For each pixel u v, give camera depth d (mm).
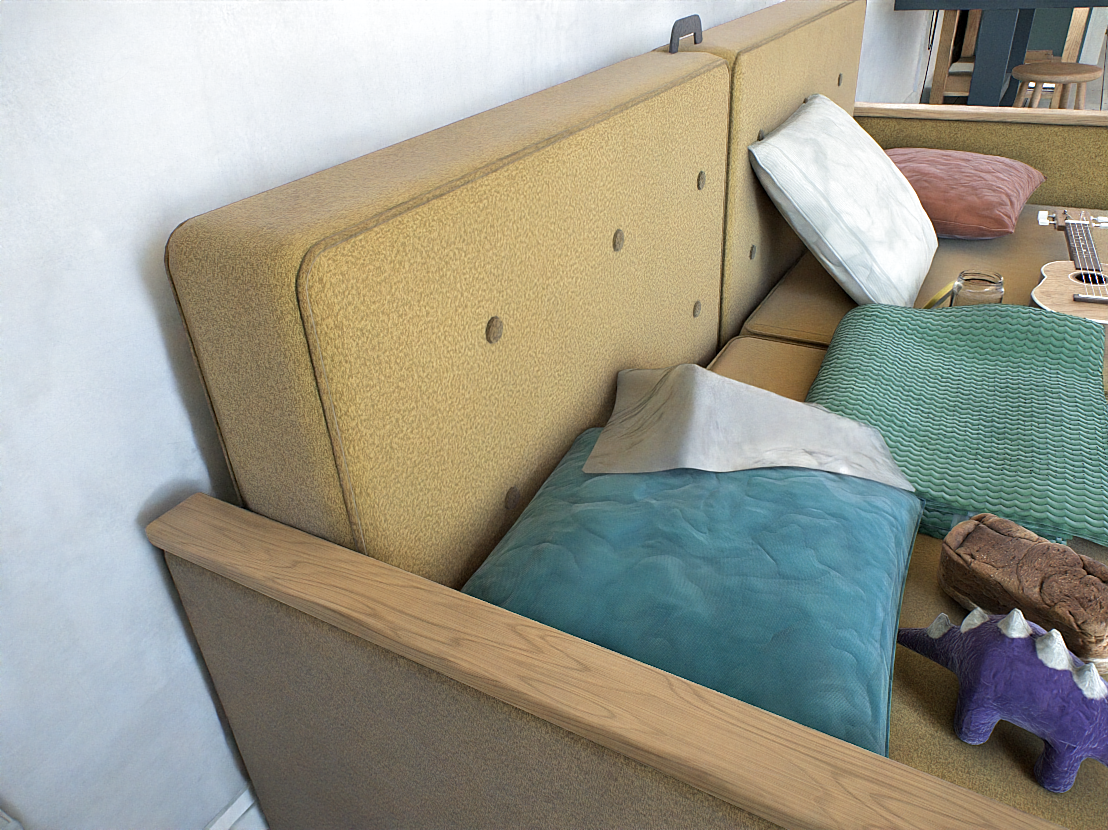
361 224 608
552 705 526
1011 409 1045
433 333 702
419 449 720
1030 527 883
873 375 1081
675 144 1068
